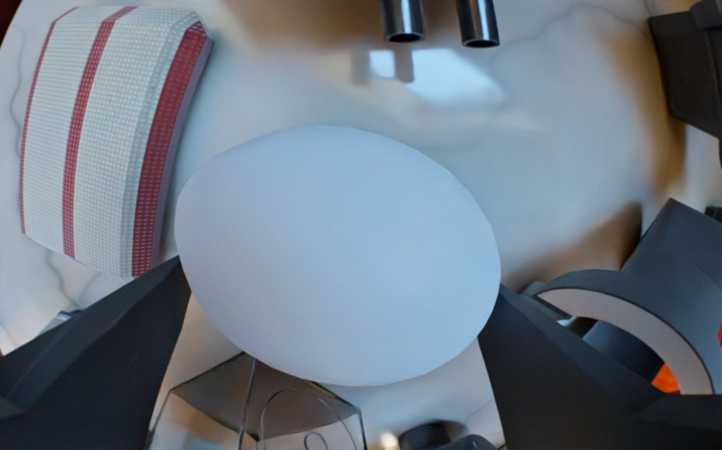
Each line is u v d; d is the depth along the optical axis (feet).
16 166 0.246
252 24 0.242
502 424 0.189
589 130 0.318
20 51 0.180
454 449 0.398
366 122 0.296
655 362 0.292
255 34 0.247
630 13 0.240
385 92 0.285
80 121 0.192
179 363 0.397
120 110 0.197
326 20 0.249
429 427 0.514
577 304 0.259
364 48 0.265
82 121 0.192
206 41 0.209
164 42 0.180
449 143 0.312
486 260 0.167
